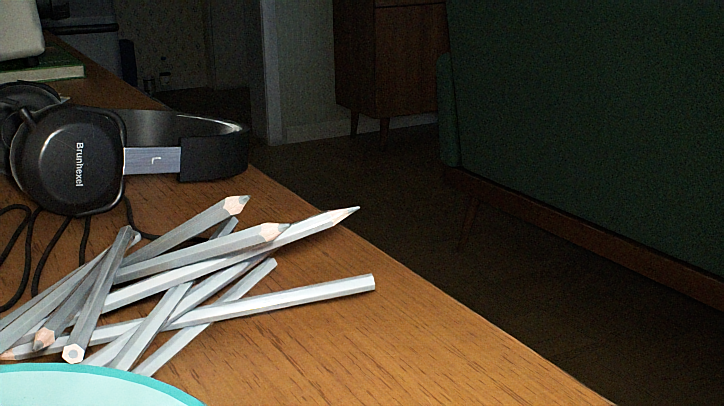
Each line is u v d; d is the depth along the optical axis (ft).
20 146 1.710
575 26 6.083
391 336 1.275
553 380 1.145
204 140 1.919
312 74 12.674
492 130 7.420
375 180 10.882
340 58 12.495
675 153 5.581
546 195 6.990
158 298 1.422
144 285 1.225
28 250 1.617
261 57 12.307
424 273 8.005
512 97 7.014
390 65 11.659
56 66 3.422
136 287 1.225
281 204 1.880
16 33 3.306
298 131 12.795
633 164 5.965
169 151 1.874
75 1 9.920
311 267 1.535
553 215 6.919
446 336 1.271
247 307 1.273
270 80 12.351
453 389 1.128
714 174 5.338
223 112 14.964
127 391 0.872
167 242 1.220
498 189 7.544
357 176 11.069
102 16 9.934
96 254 1.618
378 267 1.528
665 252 5.949
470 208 8.306
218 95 16.442
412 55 11.777
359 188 10.574
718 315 7.043
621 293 7.491
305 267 1.536
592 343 6.631
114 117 1.789
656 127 5.665
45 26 9.742
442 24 11.864
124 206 1.890
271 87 12.385
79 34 9.897
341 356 1.220
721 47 5.010
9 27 3.289
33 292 1.431
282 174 11.230
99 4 9.987
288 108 12.643
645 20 5.476
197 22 16.969
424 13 11.686
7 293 1.455
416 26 11.683
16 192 2.007
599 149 6.239
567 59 6.264
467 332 1.282
